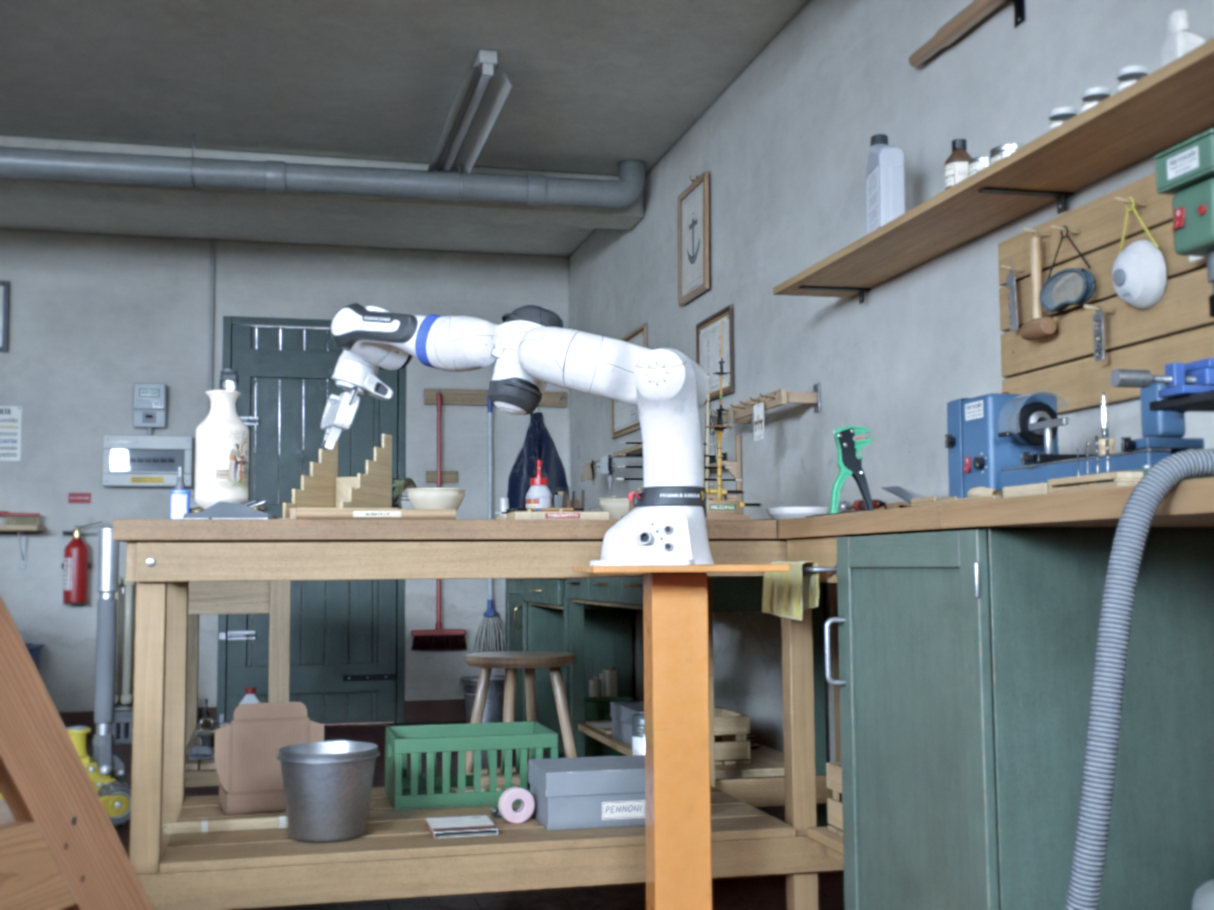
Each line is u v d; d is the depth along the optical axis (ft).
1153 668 6.693
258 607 13.636
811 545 8.691
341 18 13.438
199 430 8.745
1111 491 5.493
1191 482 5.020
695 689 7.949
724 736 13.123
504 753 10.778
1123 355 8.060
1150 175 7.840
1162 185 5.837
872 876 7.685
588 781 9.015
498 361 8.684
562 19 13.485
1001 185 8.516
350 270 22.822
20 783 4.779
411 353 8.982
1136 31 8.102
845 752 8.004
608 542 8.003
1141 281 7.692
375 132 16.926
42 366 21.575
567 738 12.725
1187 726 6.711
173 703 10.244
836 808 8.772
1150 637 6.703
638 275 19.159
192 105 15.929
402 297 22.991
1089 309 8.401
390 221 21.249
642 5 13.164
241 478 8.761
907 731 7.278
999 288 9.573
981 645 6.500
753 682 14.365
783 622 9.262
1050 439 7.022
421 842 8.582
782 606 8.576
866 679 7.786
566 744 12.726
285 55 14.394
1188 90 6.854
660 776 7.881
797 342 13.265
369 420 22.771
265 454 22.334
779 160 13.810
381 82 15.196
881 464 11.392
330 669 22.243
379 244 22.749
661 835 7.855
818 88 12.837
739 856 8.879
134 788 8.109
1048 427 7.023
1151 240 7.704
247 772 9.692
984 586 6.528
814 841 9.006
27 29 13.710
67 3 13.085
